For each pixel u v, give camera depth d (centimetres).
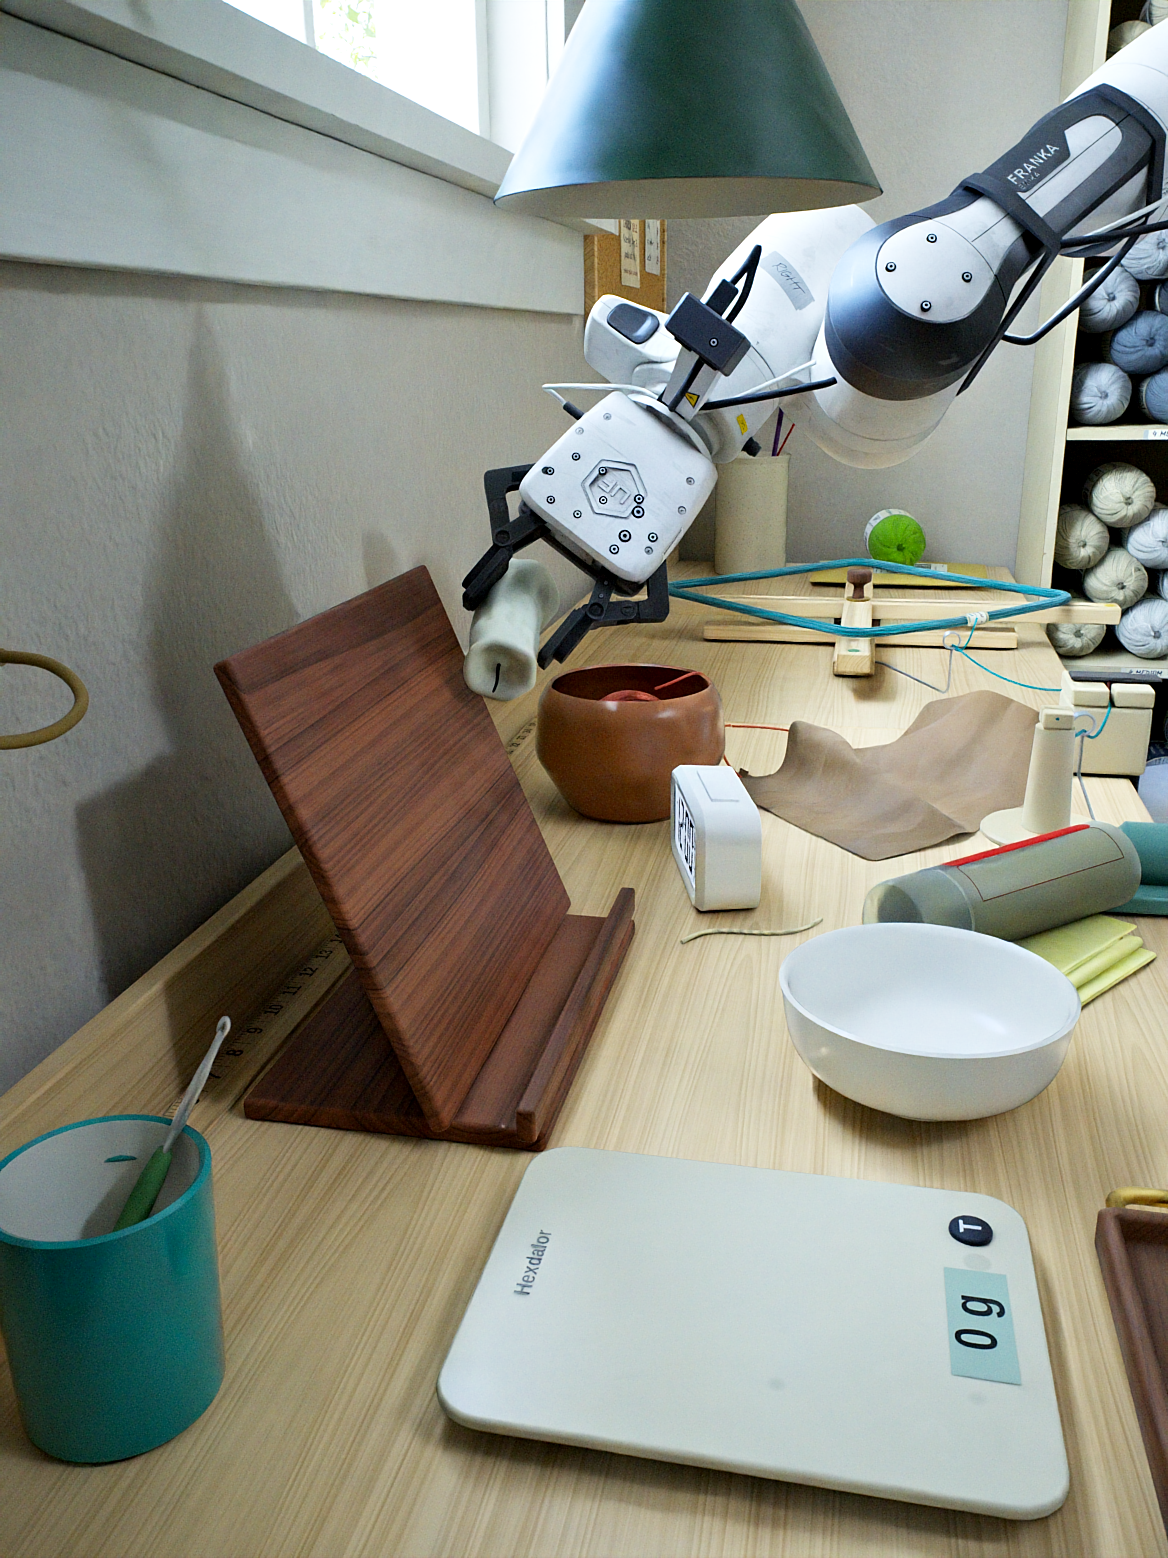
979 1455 44.6
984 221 77.1
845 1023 73.3
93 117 61.3
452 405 120.7
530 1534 44.0
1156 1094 69.0
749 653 169.4
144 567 70.8
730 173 52.0
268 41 71.0
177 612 74.4
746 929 89.1
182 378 73.6
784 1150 64.6
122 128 63.6
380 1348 52.2
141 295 69.2
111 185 62.9
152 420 70.8
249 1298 55.1
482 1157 64.4
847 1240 55.3
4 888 60.6
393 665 75.2
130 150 64.3
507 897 79.8
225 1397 50.0
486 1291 52.6
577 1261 54.3
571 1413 46.6
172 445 72.9
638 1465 46.6
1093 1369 50.7
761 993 80.3
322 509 93.3
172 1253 45.7
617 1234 55.9
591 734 104.4
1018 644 171.9
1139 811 110.3
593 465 83.2
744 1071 71.7
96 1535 44.3
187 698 76.0
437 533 118.4
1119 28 178.7
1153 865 90.4
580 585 179.0
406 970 65.2
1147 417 201.3
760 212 67.3
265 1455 47.3
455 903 72.8
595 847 104.2
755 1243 55.2
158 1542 44.0
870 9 212.4
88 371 64.9
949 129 215.1
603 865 100.5
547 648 82.5
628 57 53.6
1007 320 80.9
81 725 65.8
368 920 63.3
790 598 174.0
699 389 79.8
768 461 217.2
